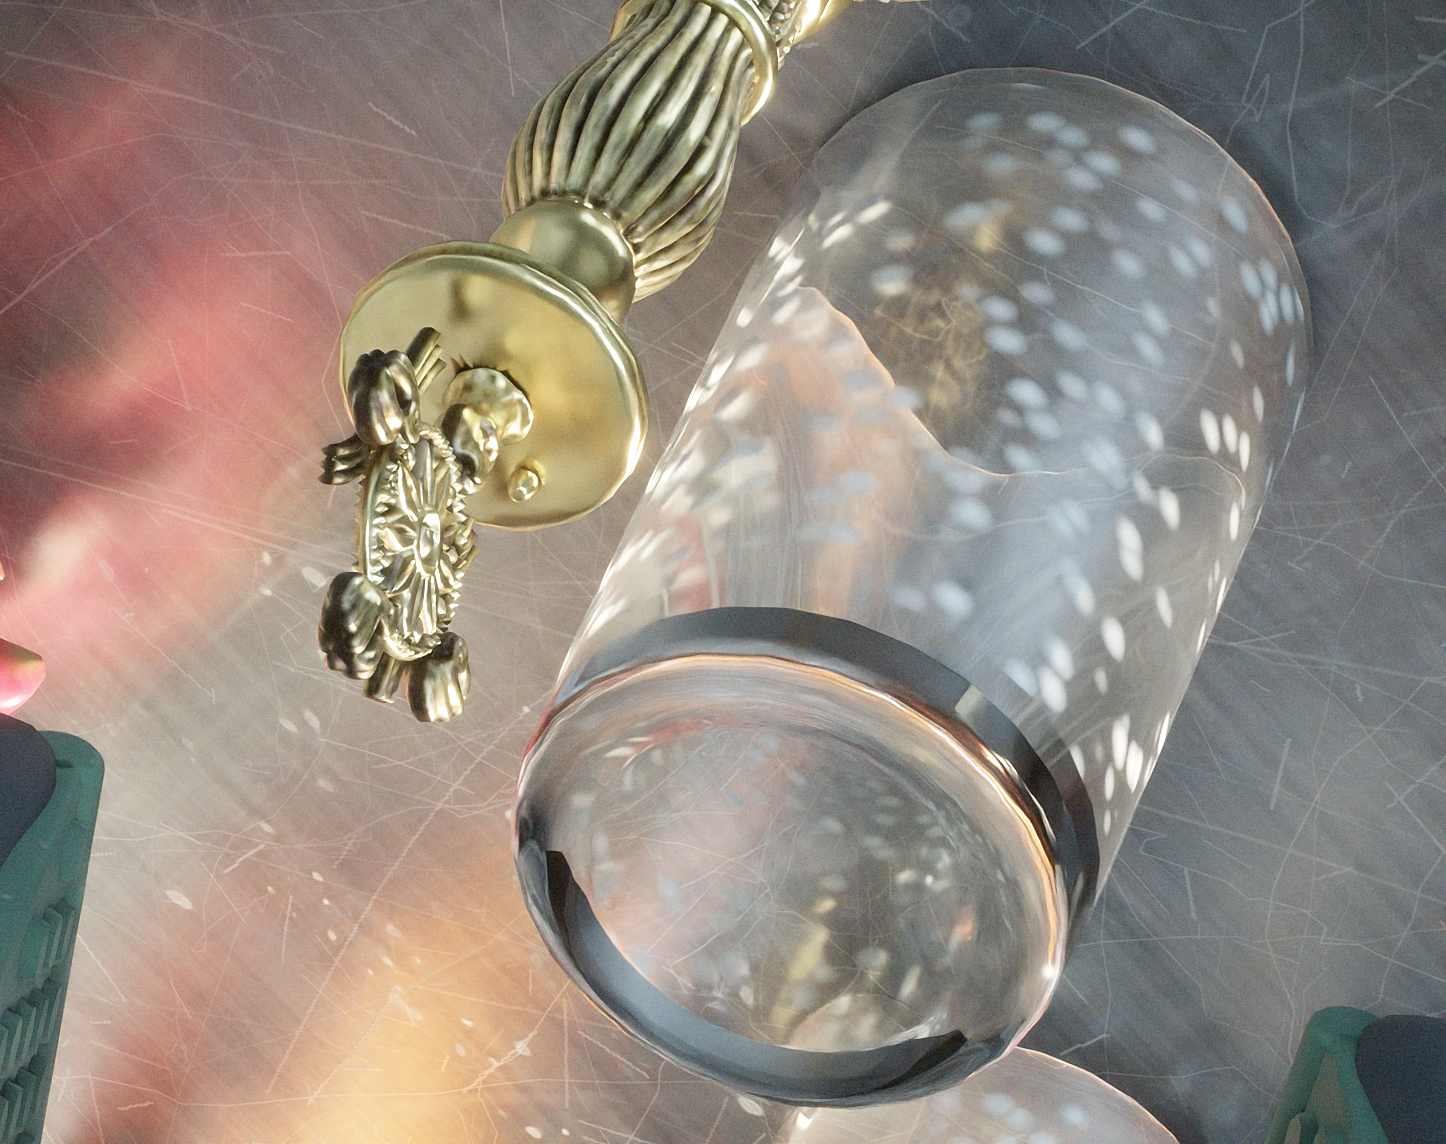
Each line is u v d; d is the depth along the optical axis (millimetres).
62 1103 564
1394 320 429
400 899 521
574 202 296
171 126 458
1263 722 465
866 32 426
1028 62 422
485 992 527
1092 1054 503
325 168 456
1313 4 409
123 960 543
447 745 503
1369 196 421
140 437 487
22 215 472
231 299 471
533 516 290
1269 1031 493
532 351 281
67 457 492
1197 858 480
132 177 464
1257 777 470
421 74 445
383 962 529
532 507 290
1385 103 414
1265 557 451
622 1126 535
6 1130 171
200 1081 553
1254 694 463
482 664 493
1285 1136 183
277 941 532
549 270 279
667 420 463
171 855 528
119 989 546
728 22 318
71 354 482
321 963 532
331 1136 552
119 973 545
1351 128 416
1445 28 407
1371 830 470
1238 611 457
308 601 495
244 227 464
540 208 294
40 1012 174
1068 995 499
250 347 474
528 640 489
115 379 483
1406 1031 180
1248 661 460
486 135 447
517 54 440
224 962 538
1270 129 419
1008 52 422
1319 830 472
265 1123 554
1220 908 483
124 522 496
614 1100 532
